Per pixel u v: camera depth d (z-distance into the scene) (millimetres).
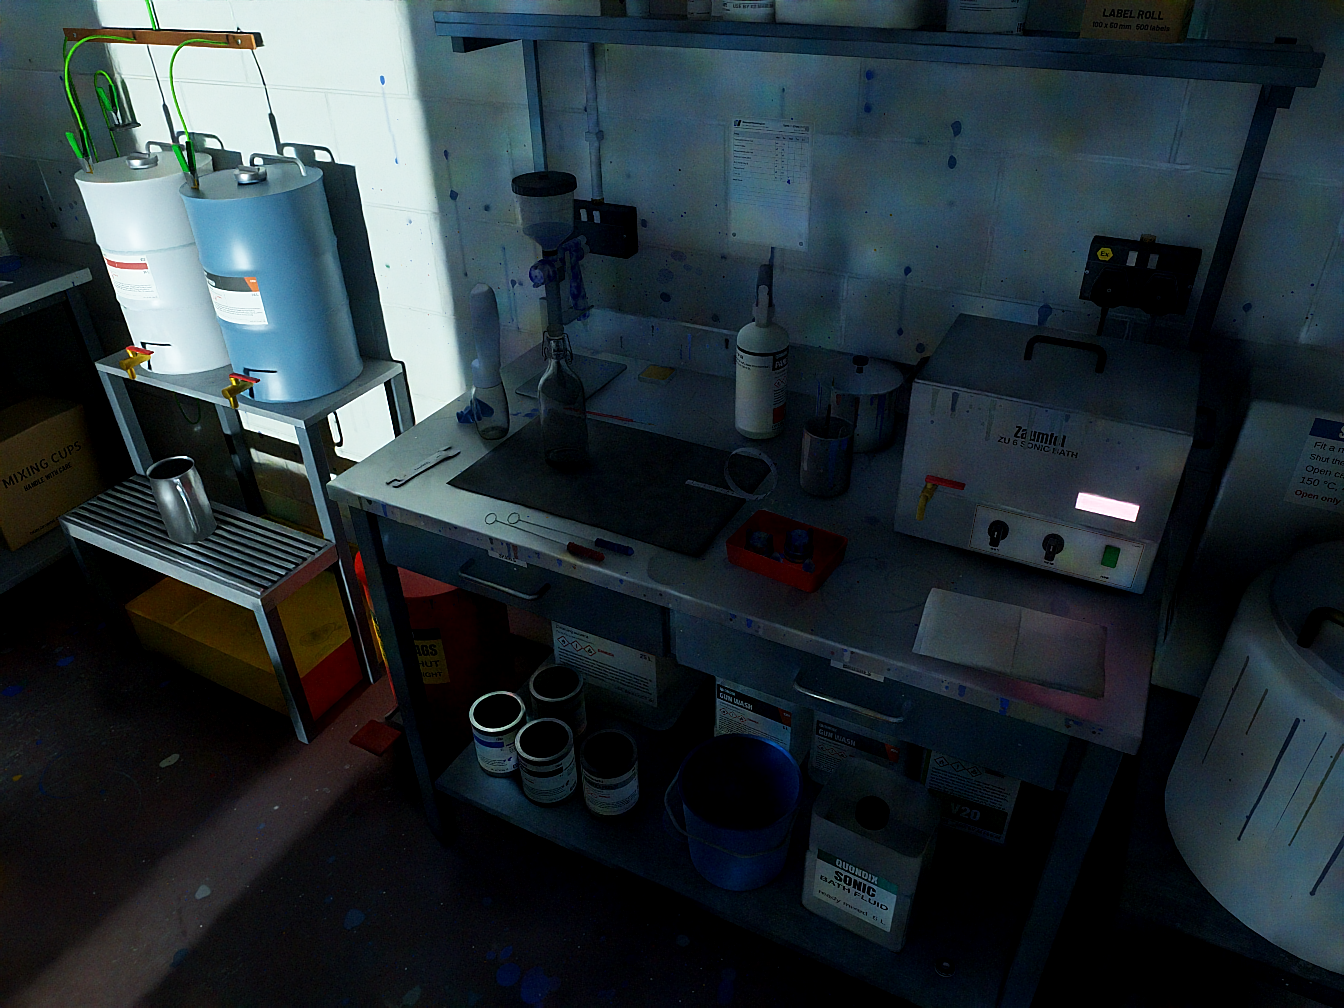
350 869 1941
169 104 2143
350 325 2095
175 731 2270
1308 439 1237
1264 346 1346
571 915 1845
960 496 1255
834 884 1555
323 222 1943
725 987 1717
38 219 2620
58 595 2723
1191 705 1496
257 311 1926
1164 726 1461
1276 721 1067
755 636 1255
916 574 1269
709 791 1768
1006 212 1421
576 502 1429
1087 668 1103
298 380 2022
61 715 2320
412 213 1968
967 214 1449
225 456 2774
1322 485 1257
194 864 1955
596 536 1358
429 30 1728
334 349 2046
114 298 2636
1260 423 1256
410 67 1788
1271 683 1068
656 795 1851
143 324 2115
